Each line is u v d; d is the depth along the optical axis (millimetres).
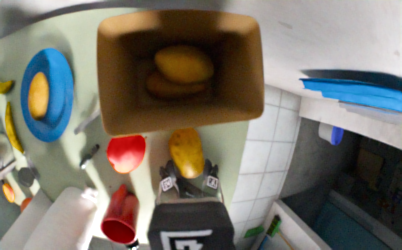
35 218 159
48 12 175
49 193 256
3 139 157
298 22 224
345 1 97
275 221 1339
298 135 1396
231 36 187
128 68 212
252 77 166
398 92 127
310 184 1702
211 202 91
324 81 425
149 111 239
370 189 1716
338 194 1828
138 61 260
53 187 258
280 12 217
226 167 359
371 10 68
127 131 136
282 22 250
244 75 183
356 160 2305
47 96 201
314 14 174
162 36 173
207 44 226
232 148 351
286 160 1423
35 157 229
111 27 116
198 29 164
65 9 199
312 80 483
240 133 348
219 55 248
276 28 285
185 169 256
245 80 182
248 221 1502
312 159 1573
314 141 1506
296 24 235
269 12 231
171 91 243
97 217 290
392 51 88
